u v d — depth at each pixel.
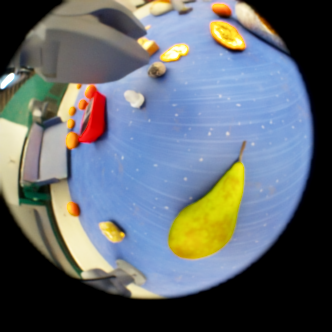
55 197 0.292
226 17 0.077
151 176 0.126
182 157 0.110
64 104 0.617
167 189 0.110
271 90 0.051
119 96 0.211
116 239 0.104
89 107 0.210
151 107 0.150
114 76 0.098
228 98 0.090
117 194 0.154
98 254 0.158
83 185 0.247
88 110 0.208
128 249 0.112
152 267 0.073
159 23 0.245
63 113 0.604
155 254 0.085
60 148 0.364
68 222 0.233
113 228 0.121
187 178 0.101
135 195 0.133
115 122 0.195
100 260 0.132
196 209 0.056
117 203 0.150
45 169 0.272
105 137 0.206
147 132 0.144
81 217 0.253
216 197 0.056
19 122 0.270
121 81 0.227
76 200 0.290
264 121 0.060
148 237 0.102
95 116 0.186
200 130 0.104
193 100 0.115
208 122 0.100
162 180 0.116
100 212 0.176
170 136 0.123
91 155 0.234
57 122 0.438
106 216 0.162
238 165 0.063
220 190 0.059
